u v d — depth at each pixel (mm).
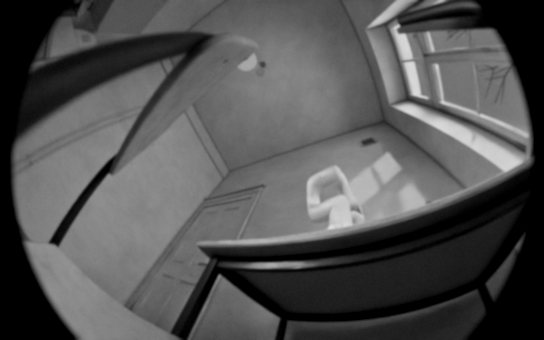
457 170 854
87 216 1099
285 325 626
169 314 950
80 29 733
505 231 196
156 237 1792
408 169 1299
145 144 309
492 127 571
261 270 384
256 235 1517
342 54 2129
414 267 327
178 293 1151
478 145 622
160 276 1428
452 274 319
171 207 2153
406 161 1401
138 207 1700
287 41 2218
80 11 493
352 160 1909
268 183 2370
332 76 2334
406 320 445
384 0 876
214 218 2136
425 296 410
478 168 610
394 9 944
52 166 840
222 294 1033
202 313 896
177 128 2625
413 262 318
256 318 789
